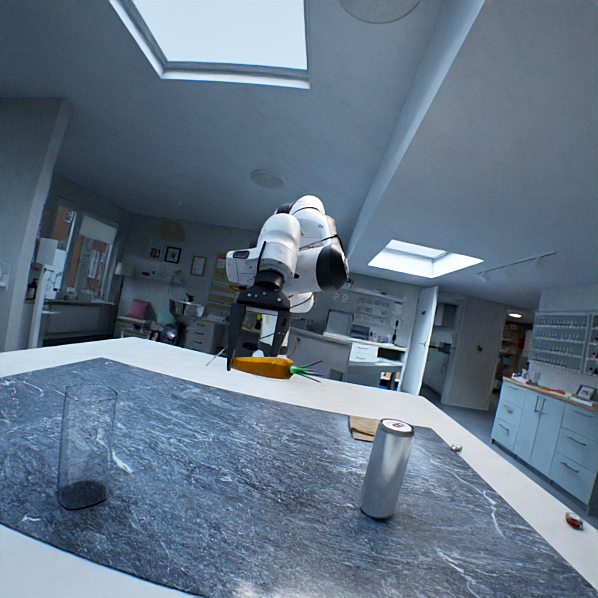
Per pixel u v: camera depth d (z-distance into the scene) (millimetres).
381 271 4644
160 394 741
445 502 466
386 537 362
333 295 5359
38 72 1658
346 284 5129
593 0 509
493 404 5794
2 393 506
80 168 3442
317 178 2834
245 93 1729
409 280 4916
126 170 3343
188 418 638
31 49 1451
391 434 401
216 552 291
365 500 409
